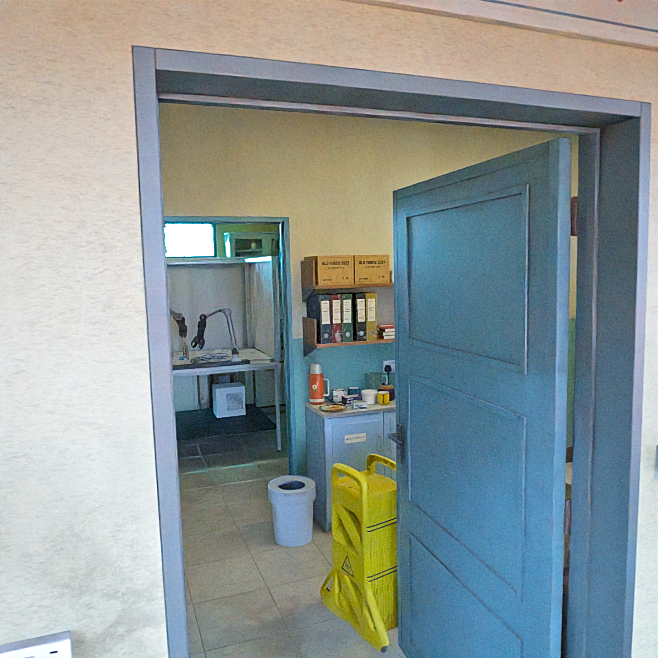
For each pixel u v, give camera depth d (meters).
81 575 0.909
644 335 1.300
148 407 0.924
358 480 2.576
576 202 1.429
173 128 3.519
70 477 0.890
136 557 0.938
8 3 0.802
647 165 1.257
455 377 1.967
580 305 1.439
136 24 0.865
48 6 0.821
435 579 2.196
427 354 2.157
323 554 3.455
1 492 0.857
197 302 6.203
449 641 2.112
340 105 1.107
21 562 0.875
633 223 1.276
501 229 1.664
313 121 3.835
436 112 1.174
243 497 4.356
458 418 1.963
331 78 0.979
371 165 4.014
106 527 0.917
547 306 1.488
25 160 0.829
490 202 1.709
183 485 4.629
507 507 1.713
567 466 4.831
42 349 0.860
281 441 5.757
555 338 1.466
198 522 3.938
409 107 1.133
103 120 0.861
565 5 1.118
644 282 1.285
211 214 3.650
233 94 1.019
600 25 1.153
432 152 4.177
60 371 0.872
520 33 1.113
